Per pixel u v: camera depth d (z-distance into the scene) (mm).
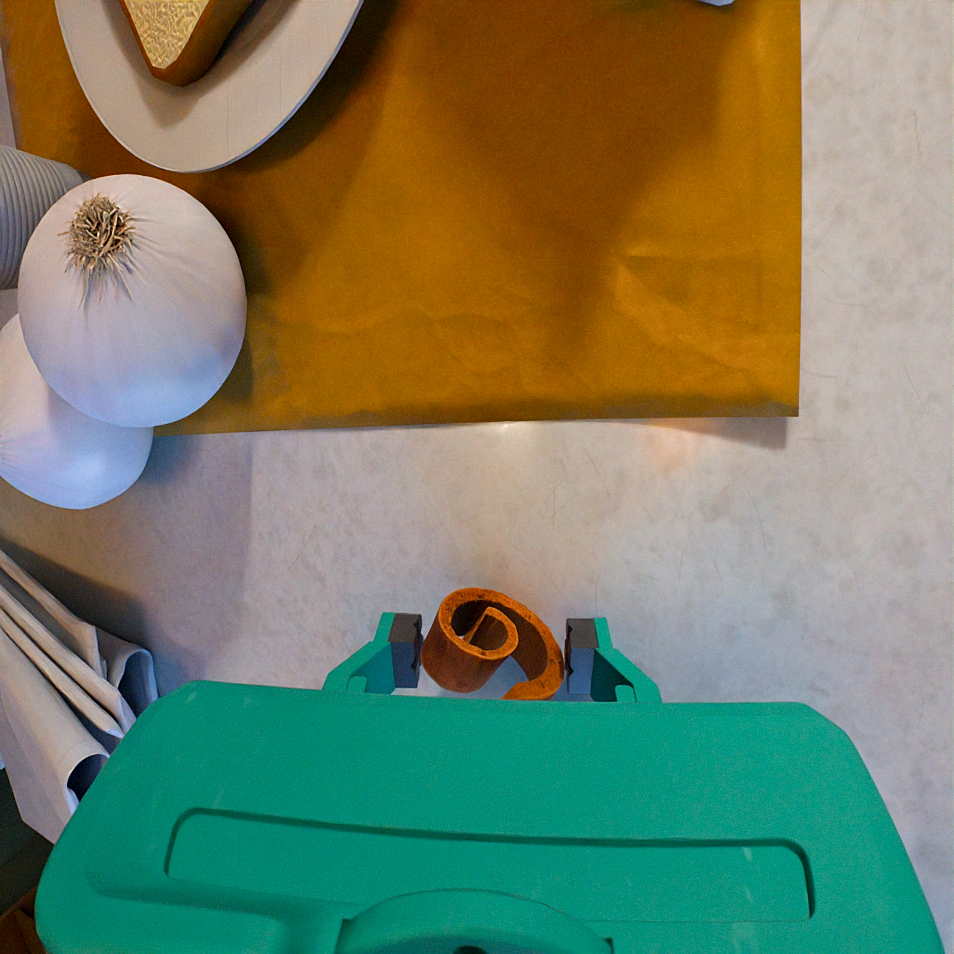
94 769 288
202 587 291
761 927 93
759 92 144
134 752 126
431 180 189
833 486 160
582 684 181
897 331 144
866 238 142
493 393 198
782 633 175
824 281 149
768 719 134
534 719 139
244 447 254
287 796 121
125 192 173
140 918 88
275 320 230
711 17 144
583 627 184
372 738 135
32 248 171
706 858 108
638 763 126
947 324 138
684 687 194
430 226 193
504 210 181
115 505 308
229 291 199
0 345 214
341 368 221
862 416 152
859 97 135
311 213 211
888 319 144
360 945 88
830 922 92
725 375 164
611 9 154
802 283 151
